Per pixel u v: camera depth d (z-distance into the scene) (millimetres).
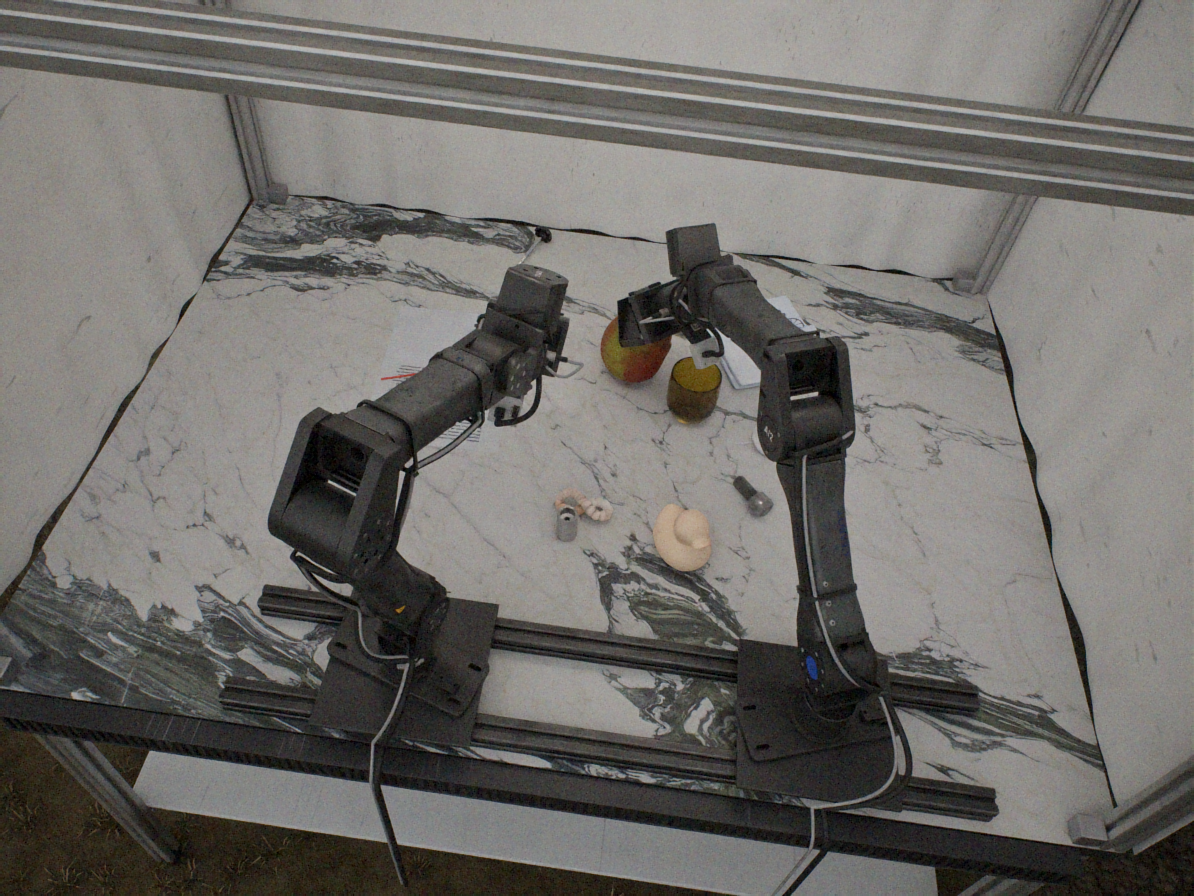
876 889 1515
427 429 828
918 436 1448
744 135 440
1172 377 1099
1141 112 1257
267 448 1349
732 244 1706
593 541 1280
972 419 1480
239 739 1072
